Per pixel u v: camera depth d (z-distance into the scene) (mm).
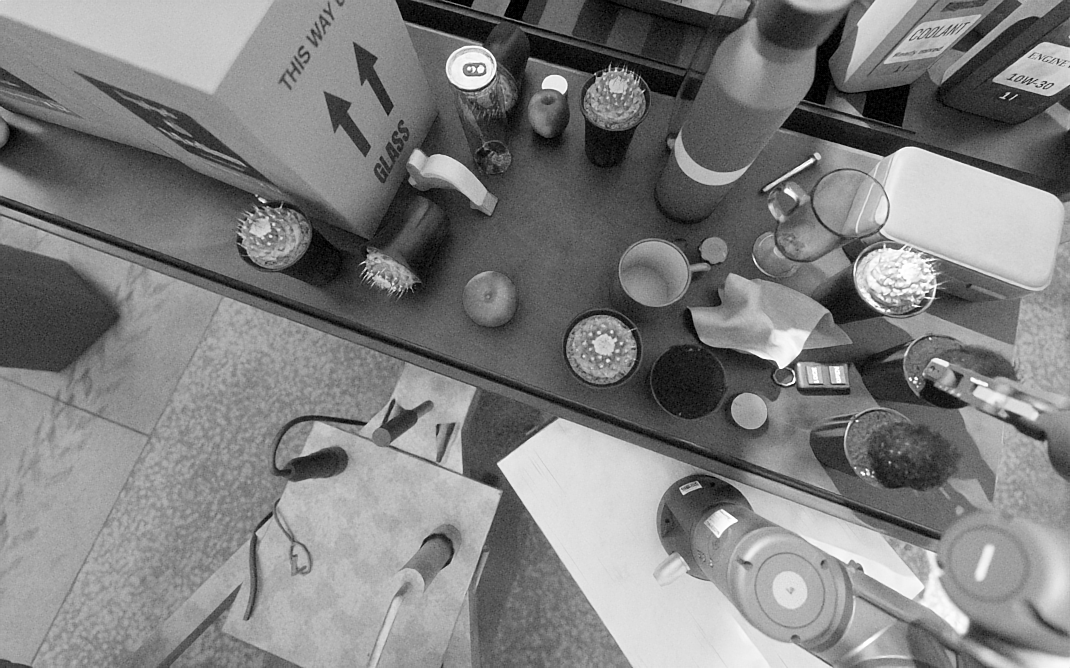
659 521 533
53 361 1332
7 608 1236
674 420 507
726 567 370
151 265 557
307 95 378
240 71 313
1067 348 1331
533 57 625
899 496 484
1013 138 563
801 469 493
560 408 508
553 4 618
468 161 583
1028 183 568
